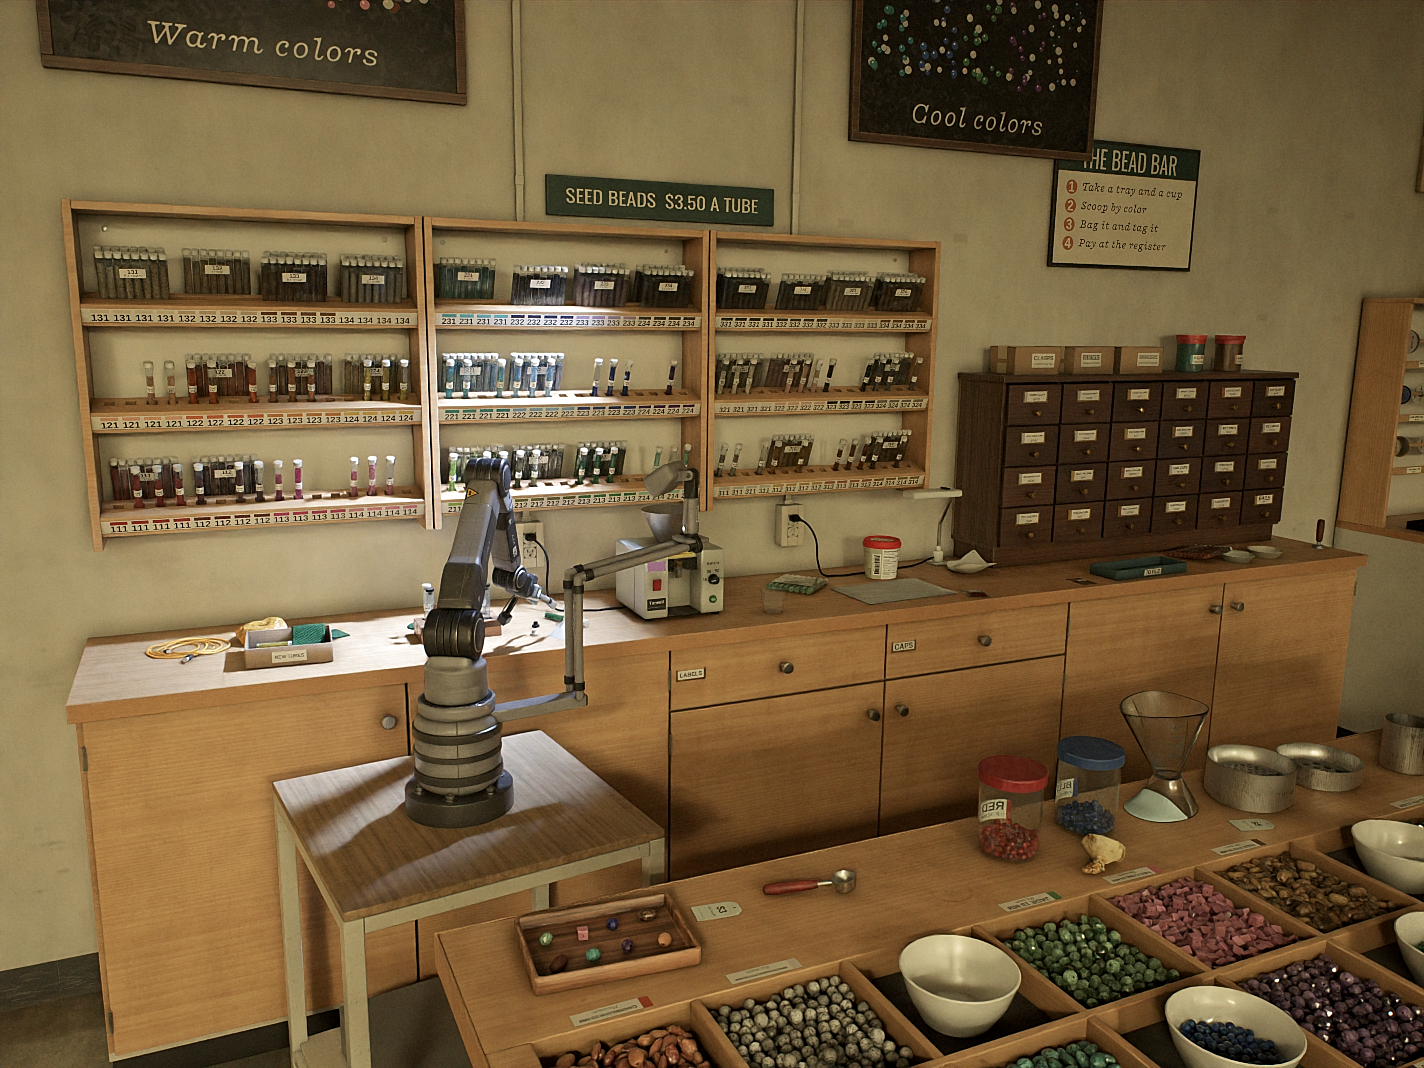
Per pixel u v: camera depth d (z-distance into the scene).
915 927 1.402
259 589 2.733
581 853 1.960
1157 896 1.516
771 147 3.096
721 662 2.761
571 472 3.001
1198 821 1.711
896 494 3.480
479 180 2.781
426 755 2.047
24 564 2.511
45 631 2.553
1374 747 2.020
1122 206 3.637
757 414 3.073
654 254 2.991
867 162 3.231
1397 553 4.159
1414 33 4.086
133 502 2.501
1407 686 4.158
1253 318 3.998
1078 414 3.433
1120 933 1.441
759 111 3.062
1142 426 3.553
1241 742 3.638
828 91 3.139
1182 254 3.783
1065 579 3.304
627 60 2.884
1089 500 3.514
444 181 2.746
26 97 2.360
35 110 2.371
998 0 3.301
